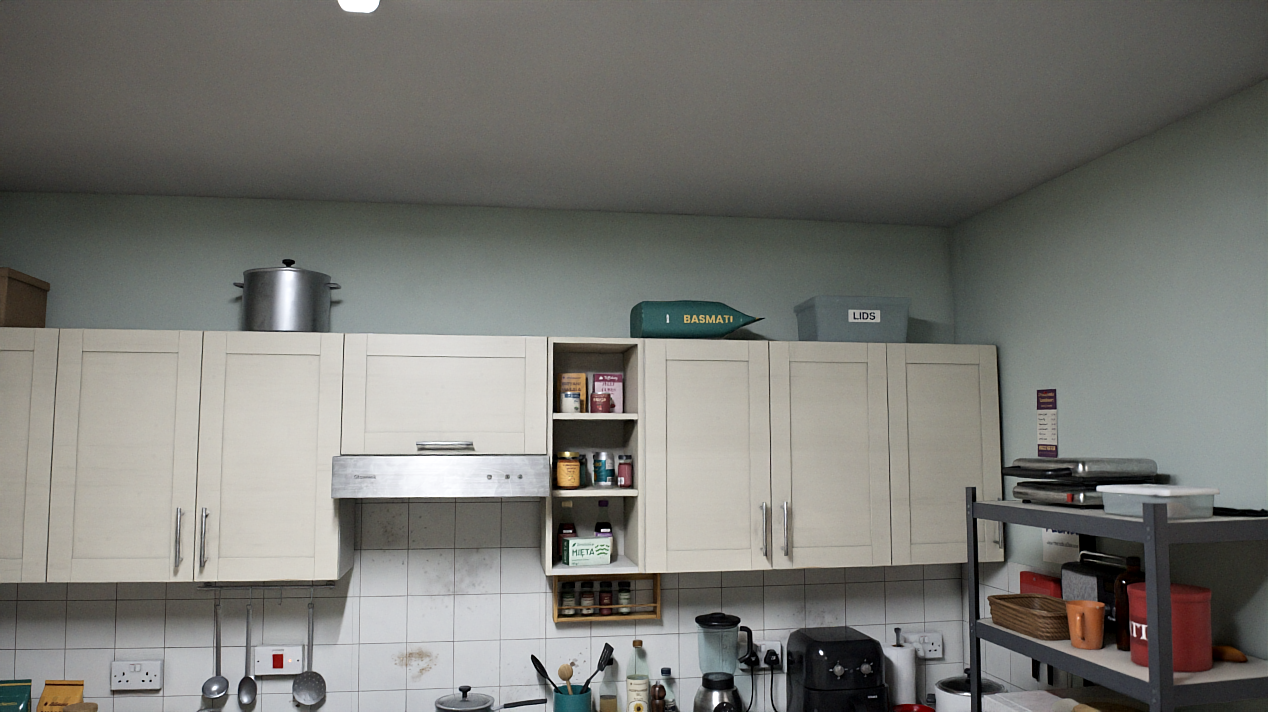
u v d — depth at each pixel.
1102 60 1.837
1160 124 2.208
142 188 2.762
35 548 2.392
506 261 3.016
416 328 2.944
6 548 2.384
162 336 2.505
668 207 3.039
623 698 2.929
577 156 2.492
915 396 2.878
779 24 1.696
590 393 2.878
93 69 1.864
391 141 2.356
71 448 2.434
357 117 2.178
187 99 2.044
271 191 2.816
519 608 2.902
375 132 2.286
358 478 2.418
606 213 3.091
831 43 1.777
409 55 1.828
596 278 3.063
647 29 1.718
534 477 2.499
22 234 2.763
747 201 2.963
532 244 3.037
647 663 2.954
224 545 2.483
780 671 3.026
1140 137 2.307
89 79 1.916
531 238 3.039
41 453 2.419
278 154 2.452
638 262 3.093
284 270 2.609
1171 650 1.697
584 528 2.965
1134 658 1.871
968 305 3.172
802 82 1.974
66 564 2.401
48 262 2.768
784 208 3.051
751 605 3.032
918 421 2.871
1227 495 2.012
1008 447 2.909
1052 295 2.688
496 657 2.874
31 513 2.399
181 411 2.494
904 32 1.725
